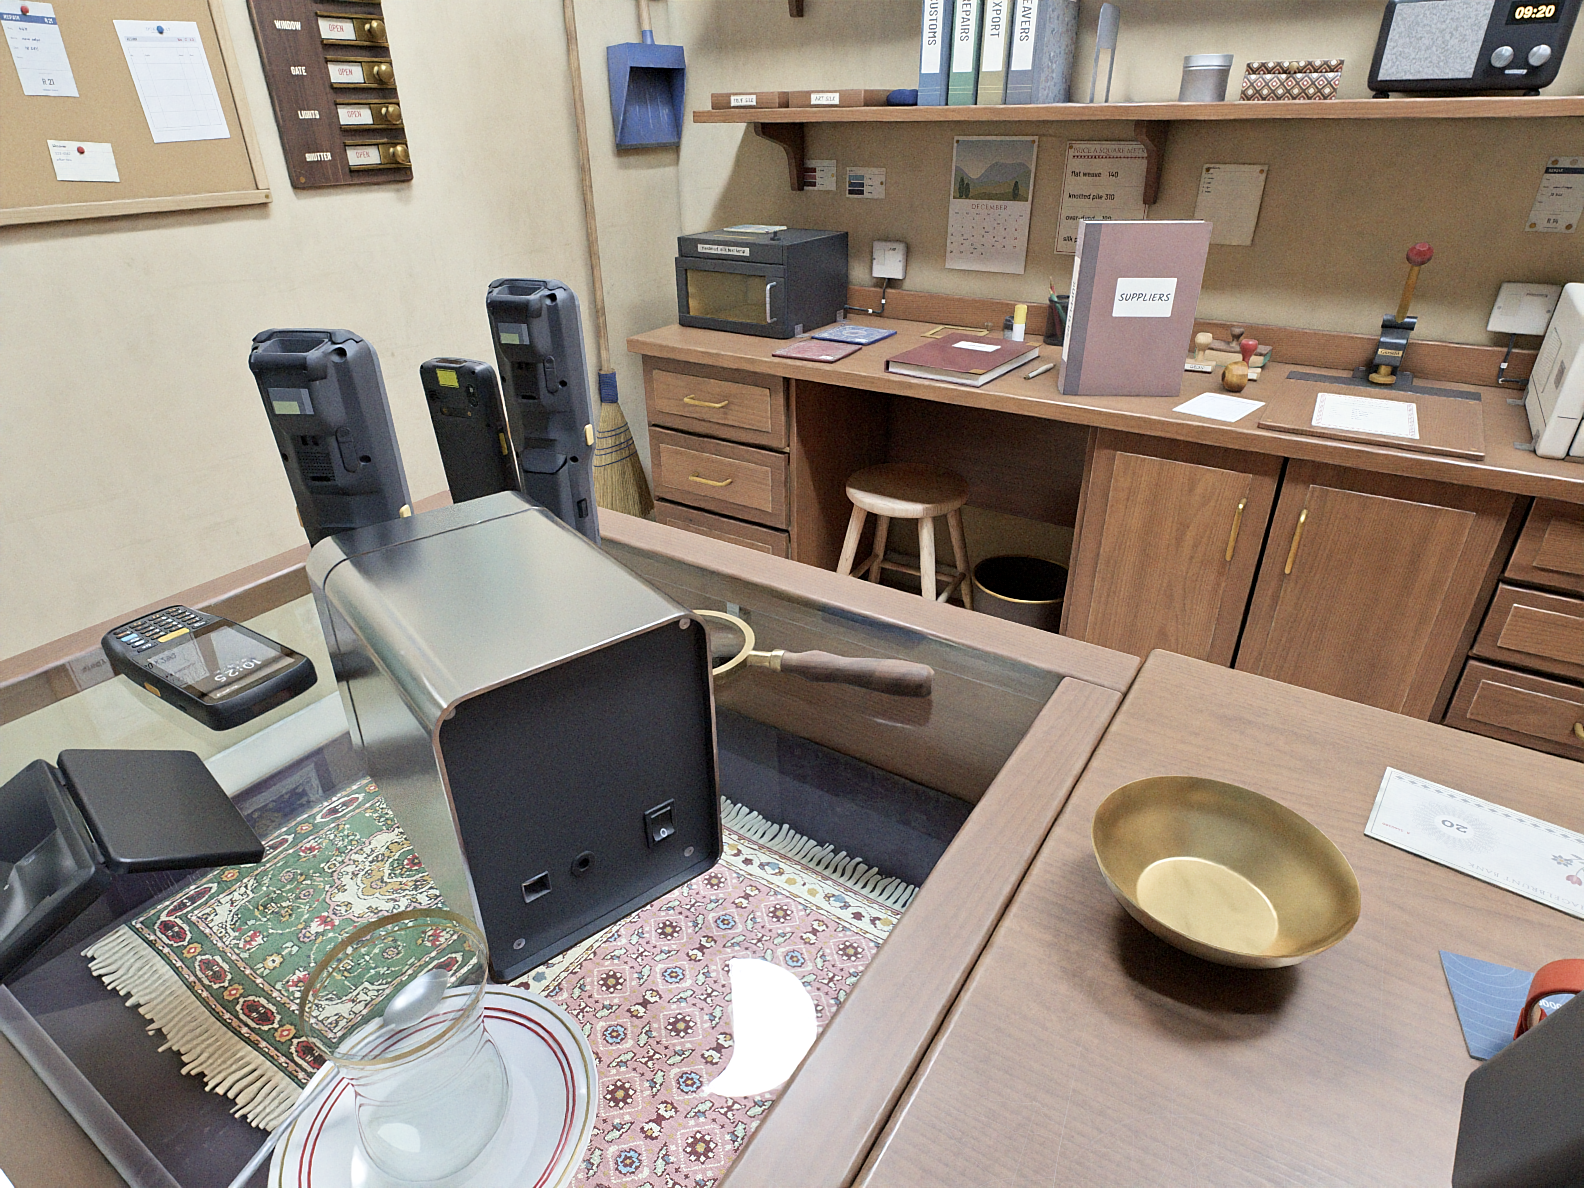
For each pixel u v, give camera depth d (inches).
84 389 58.54
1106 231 60.62
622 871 16.38
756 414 80.85
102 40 54.49
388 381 76.44
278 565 30.09
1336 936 14.45
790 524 85.00
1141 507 64.94
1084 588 70.09
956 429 91.45
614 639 14.03
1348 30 63.87
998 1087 13.74
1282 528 60.36
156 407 62.28
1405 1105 13.41
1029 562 86.41
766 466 82.76
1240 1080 13.79
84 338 57.85
